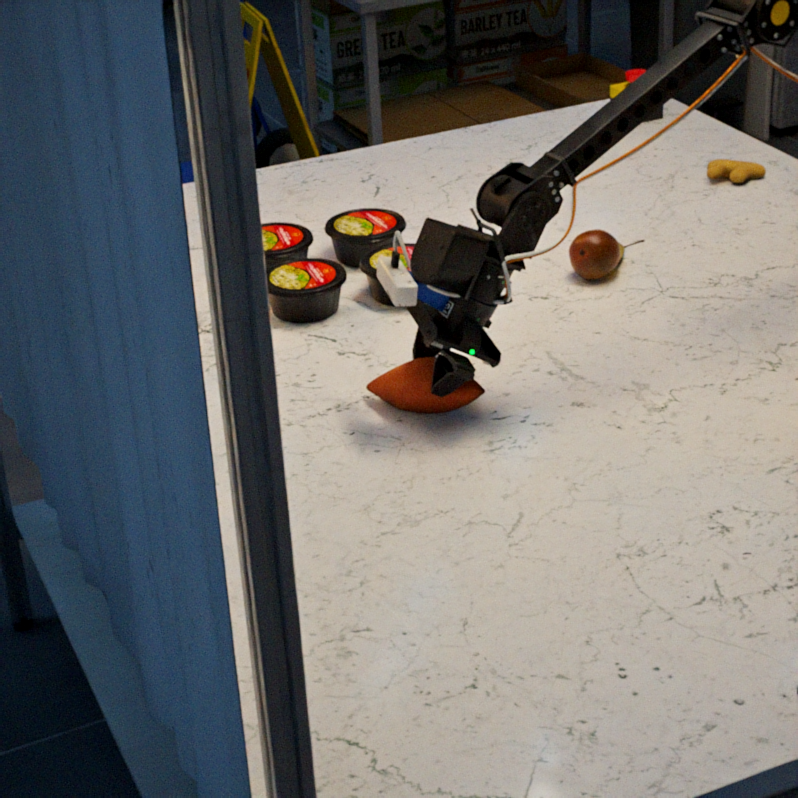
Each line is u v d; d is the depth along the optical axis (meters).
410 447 1.870
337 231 2.317
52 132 1.278
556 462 1.824
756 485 1.760
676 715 1.433
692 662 1.497
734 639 1.524
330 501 1.775
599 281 2.244
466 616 1.577
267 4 6.481
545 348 2.073
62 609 2.494
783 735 1.402
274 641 1.093
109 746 2.558
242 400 1.004
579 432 1.880
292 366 2.065
